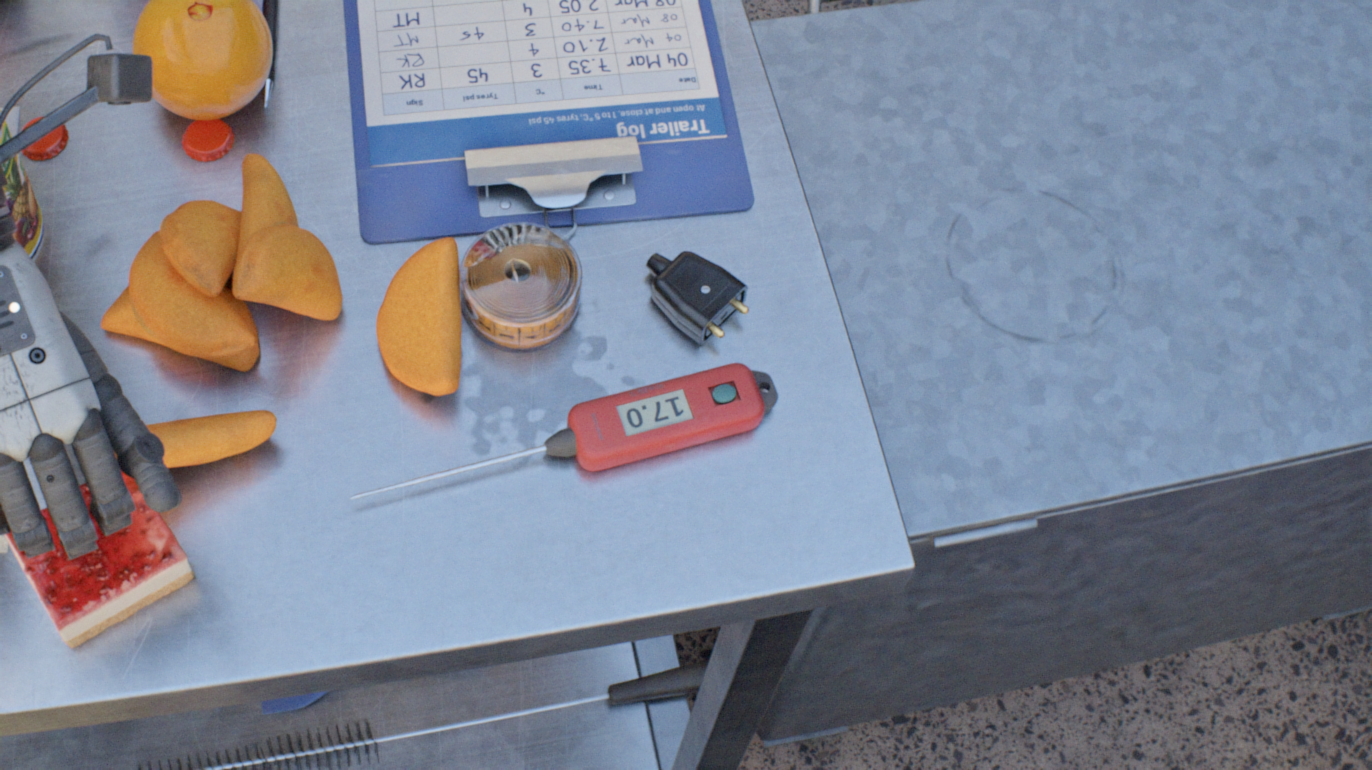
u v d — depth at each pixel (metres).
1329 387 1.267
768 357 0.968
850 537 0.914
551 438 0.931
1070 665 1.634
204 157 1.038
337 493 0.933
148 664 0.887
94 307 0.992
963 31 1.440
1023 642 1.524
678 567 0.908
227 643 0.892
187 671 0.885
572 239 1.008
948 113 1.398
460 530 0.921
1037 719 1.764
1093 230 1.341
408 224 1.011
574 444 0.928
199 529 0.924
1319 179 1.362
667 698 1.566
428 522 0.924
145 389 0.966
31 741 1.554
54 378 0.787
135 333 0.971
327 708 1.568
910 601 1.351
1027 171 1.369
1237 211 1.347
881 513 0.920
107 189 1.032
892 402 1.270
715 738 1.260
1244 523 1.353
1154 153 1.376
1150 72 1.417
